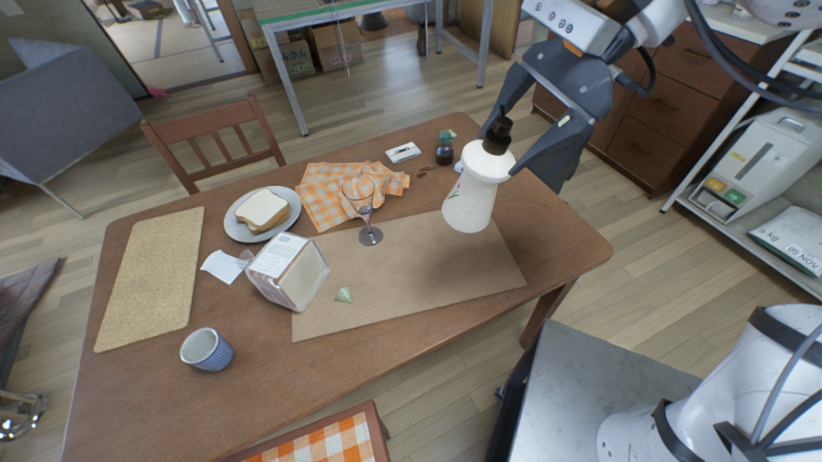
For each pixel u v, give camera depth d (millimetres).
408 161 1045
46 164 1714
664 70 1496
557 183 1592
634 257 1587
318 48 2838
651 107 1609
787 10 240
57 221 1943
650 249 1612
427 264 785
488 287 737
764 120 1254
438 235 840
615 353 666
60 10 2310
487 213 446
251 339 691
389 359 650
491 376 1272
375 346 668
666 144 1609
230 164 1273
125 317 734
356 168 1033
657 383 627
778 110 1291
